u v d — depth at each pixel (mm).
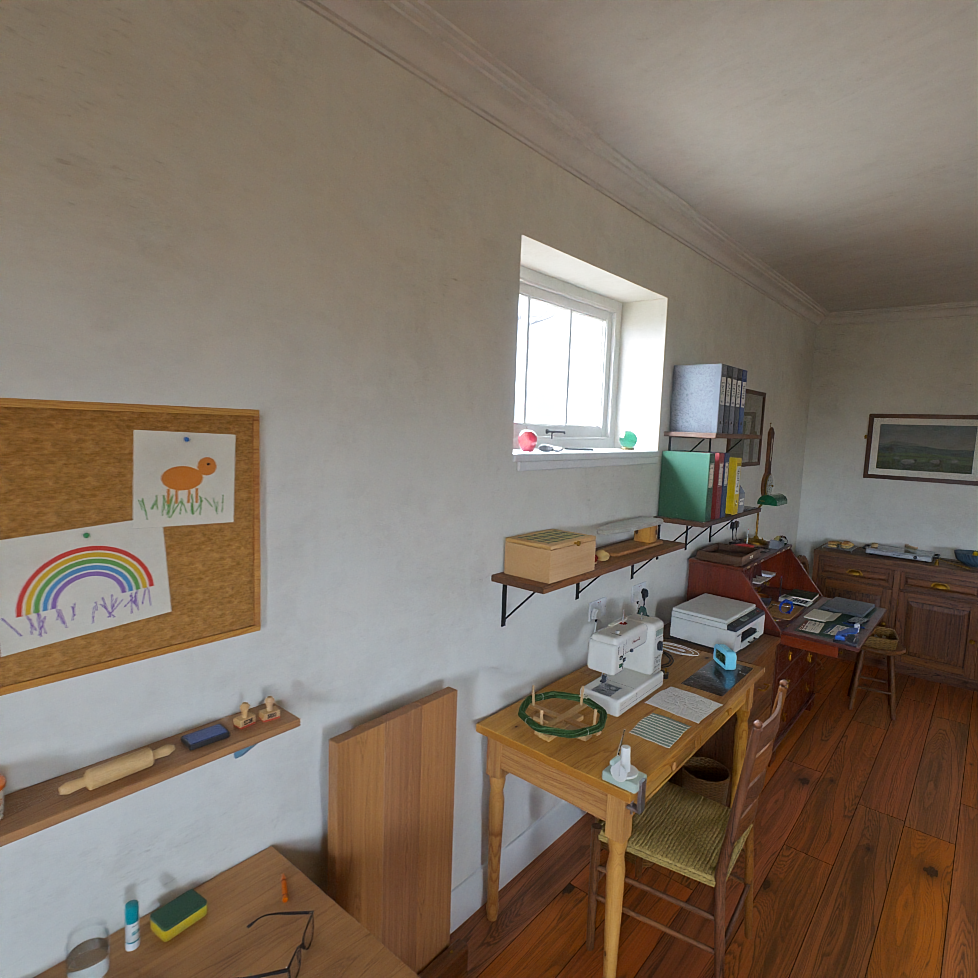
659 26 1584
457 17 1577
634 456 2876
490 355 2033
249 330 1385
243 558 1416
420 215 1740
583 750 1981
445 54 1675
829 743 3579
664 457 3111
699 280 3287
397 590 1815
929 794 3103
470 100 1819
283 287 1439
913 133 2090
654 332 3067
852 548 4975
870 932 2223
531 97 1912
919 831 2807
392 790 1715
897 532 5016
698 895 2367
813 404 5359
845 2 1475
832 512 5315
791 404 4937
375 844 1685
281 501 1490
